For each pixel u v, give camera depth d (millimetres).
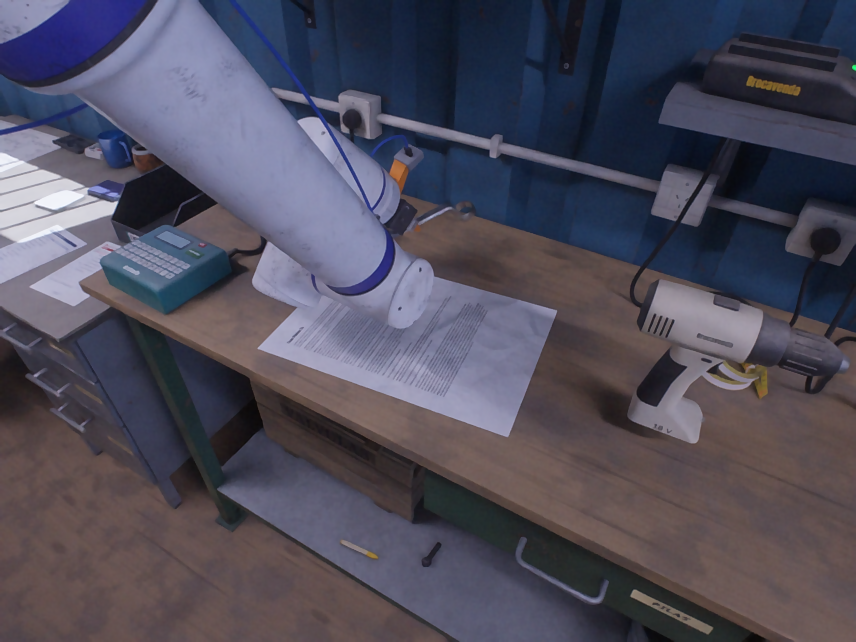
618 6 826
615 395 795
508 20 913
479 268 1031
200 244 966
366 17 1041
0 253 1281
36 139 1784
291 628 1353
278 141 407
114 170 1625
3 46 257
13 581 1416
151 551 1491
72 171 1614
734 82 605
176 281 894
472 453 711
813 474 699
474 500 771
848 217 792
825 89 561
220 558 1483
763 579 594
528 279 1008
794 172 831
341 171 712
